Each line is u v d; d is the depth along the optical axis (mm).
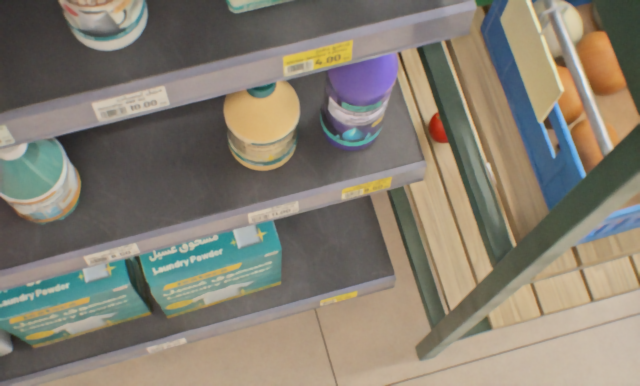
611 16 680
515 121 1113
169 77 815
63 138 1167
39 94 809
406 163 1173
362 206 1614
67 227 1136
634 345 1755
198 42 827
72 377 1704
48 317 1359
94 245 1132
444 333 1450
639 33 647
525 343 1749
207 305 1548
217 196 1153
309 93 1195
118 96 811
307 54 837
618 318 1768
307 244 1592
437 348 1558
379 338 1742
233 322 1549
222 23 833
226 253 1333
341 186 1160
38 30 826
